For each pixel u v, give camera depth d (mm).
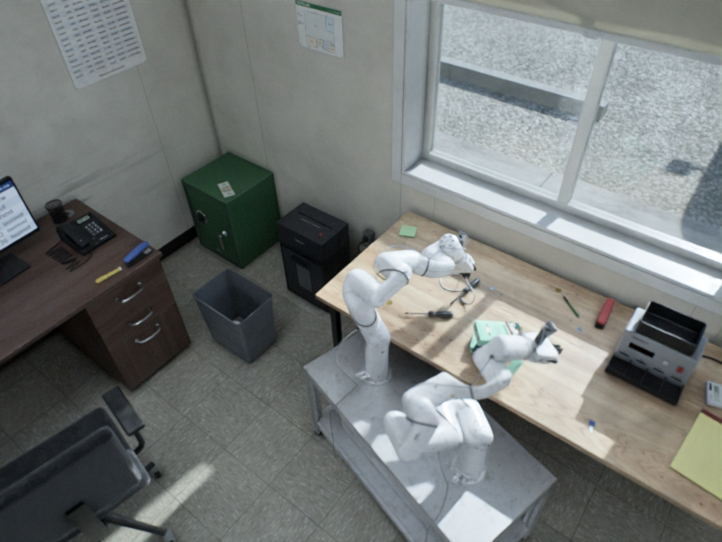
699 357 1958
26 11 2467
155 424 2823
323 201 3335
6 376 3058
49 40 2592
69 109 2801
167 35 3071
